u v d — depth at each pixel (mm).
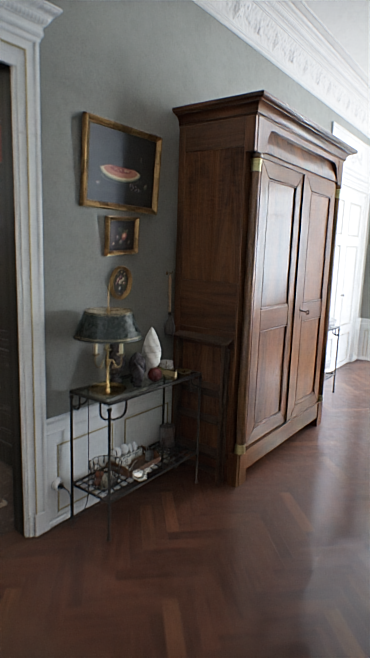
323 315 4135
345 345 6863
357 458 3706
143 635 1934
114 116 2671
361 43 4432
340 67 4843
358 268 6858
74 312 2620
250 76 3790
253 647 1895
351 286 6727
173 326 3260
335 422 4491
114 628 1965
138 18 2723
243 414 3101
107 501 2527
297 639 1942
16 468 2534
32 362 2402
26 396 2421
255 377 3228
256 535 2648
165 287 3252
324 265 3999
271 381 3483
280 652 1876
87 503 2873
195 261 3161
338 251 6079
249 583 2261
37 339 2412
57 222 2448
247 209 2926
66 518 2741
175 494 3061
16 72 2149
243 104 2756
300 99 4587
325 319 4213
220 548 2520
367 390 5608
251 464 3323
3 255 3139
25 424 2450
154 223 3071
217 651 1870
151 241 3070
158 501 2969
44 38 2248
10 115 2195
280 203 3220
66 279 2544
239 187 2889
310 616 2068
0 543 2497
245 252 2976
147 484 3178
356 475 3417
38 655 1822
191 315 3236
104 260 2753
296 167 3321
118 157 2699
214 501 2992
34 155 2259
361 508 2971
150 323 3171
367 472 3471
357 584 2281
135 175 2838
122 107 2712
